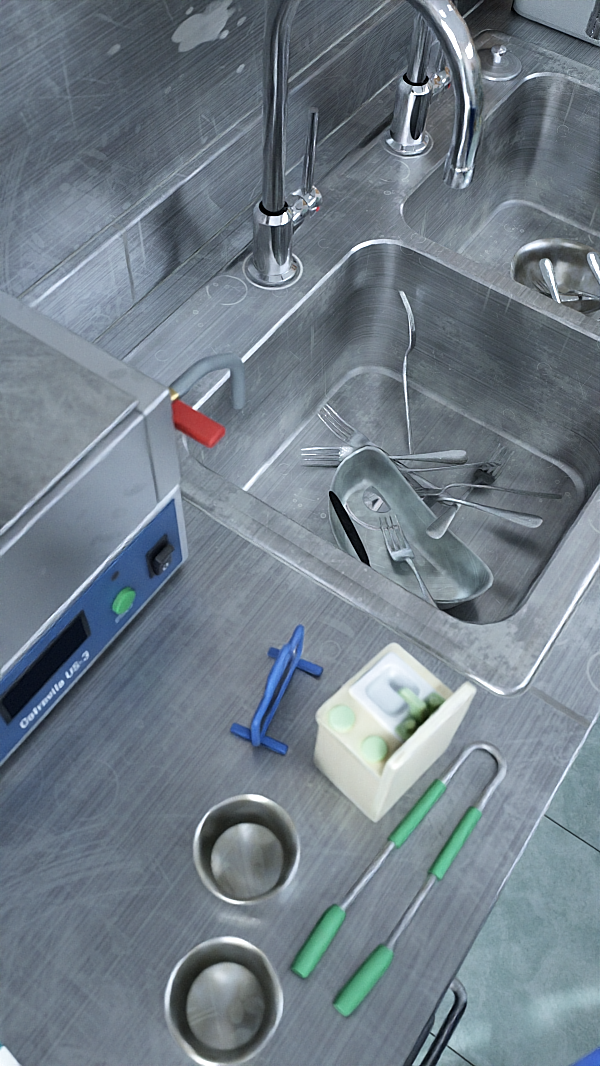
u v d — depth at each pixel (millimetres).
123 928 663
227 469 1039
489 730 751
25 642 637
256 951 620
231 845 694
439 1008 1452
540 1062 1418
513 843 704
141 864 687
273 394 1046
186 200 966
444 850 689
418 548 1061
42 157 784
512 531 1080
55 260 866
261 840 697
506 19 1307
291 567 824
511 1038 1433
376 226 1064
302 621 797
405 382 1105
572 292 1214
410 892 683
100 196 873
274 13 771
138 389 624
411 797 720
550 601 813
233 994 641
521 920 1525
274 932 665
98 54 777
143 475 657
